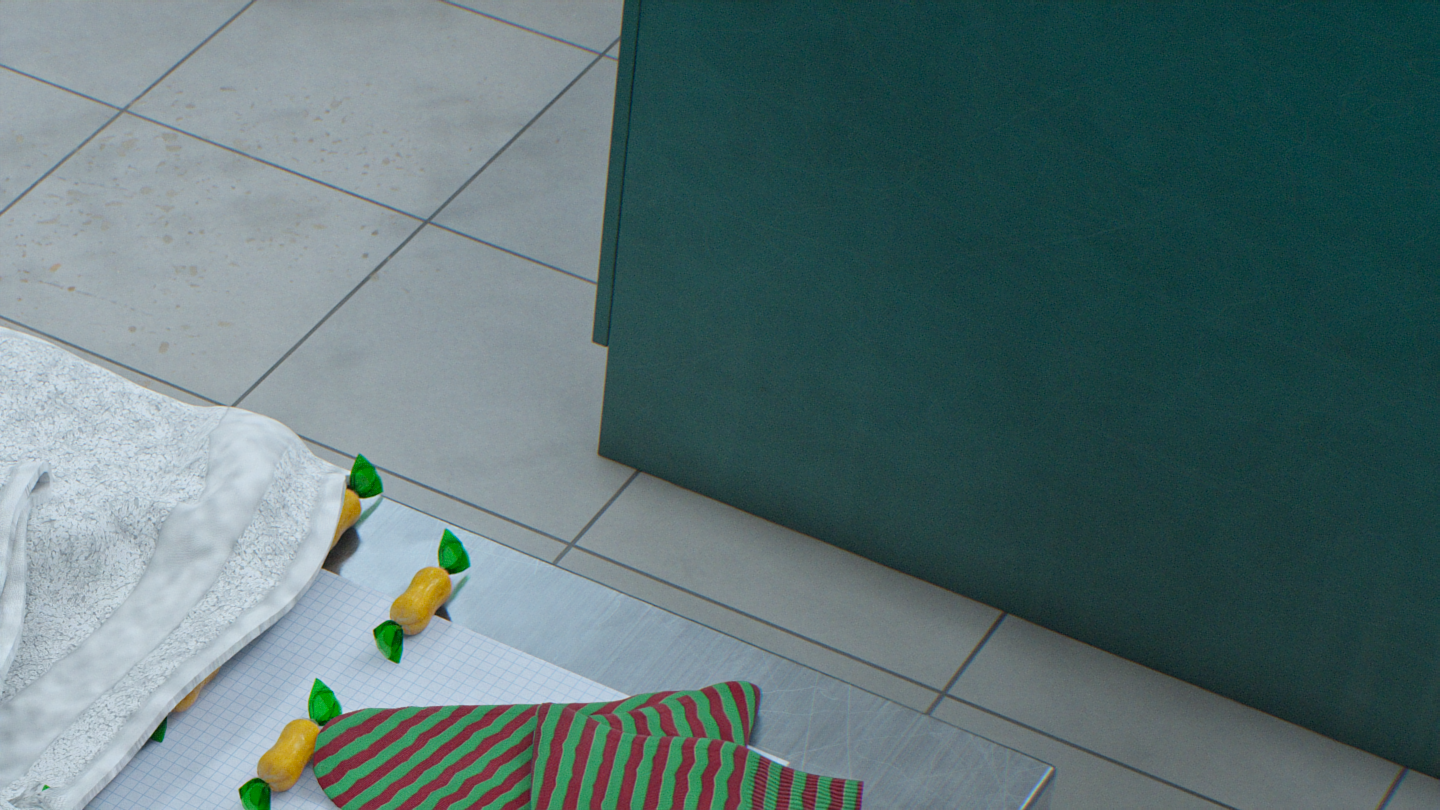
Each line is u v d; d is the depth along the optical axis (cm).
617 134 280.8
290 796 140.4
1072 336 268.1
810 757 141.6
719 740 140.5
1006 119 261.2
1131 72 253.7
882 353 278.3
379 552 150.5
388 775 140.8
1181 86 252.2
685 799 138.5
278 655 146.1
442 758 141.4
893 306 275.4
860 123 268.2
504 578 149.2
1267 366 260.5
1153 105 254.2
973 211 266.9
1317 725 274.9
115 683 143.3
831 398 283.3
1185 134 254.0
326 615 147.7
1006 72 259.1
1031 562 281.3
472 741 142.1
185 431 155.3
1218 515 269.6
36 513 151.8
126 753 139.4
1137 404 268.2
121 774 141.3
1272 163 251.5
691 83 274.5
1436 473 257.7
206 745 142.4
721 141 275.8
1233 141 252.3
